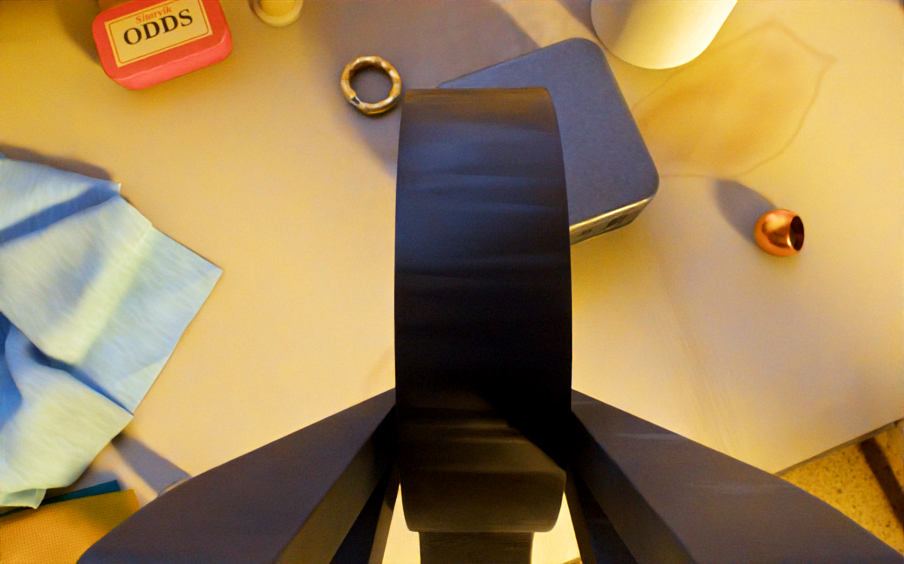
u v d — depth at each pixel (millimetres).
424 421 106
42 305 366
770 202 380
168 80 408
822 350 363
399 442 107
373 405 126
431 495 113
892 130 387
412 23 410
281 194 391
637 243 378
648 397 362
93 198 383
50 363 370
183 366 375
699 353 365
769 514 79
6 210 377
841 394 360
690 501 83
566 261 103
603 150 340
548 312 103
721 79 396
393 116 398
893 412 359
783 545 72
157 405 372
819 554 70
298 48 409
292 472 94
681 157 388
